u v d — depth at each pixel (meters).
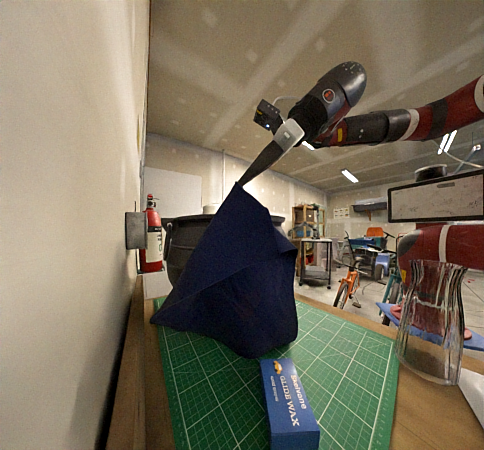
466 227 0.325
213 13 0.793
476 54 0.909
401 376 0.203
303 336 0.315
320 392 0.191
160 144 2.062
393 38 0.876
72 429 0.069
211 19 0.822
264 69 1.156
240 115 1.733
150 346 0.285
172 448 0.136
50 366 0.060
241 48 0.995
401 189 0.511
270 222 0.250
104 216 0.166
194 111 1.639
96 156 0.134
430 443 0.129
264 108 0.237
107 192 0.179
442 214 0.409
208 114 1.701
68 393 0.070
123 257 0.295
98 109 0.130
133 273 0.473
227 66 1.130
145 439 0.140
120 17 0.177
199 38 0.923
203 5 0.756
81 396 0.082
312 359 0.251
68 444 0.064
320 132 0.254
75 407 0.074
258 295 0.255
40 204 0.061
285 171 3.633
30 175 0.055
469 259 0.309
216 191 2.667
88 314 0.107
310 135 0.271
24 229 0.052
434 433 0.136
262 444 0.139
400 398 0.174
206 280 0.206
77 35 0.082
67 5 0.069
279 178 3.745
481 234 0.294
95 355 0.111
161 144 2.071
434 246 0.365
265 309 0.255
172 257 0.310
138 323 0.228
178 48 0.978
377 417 0.155
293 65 1.114
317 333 0.322
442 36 0.835
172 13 0.783
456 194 0.379
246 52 1.023
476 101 0.255
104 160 0.160
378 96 1.348
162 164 2.095
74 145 0.090
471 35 0.812
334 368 0.228
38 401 0.051
